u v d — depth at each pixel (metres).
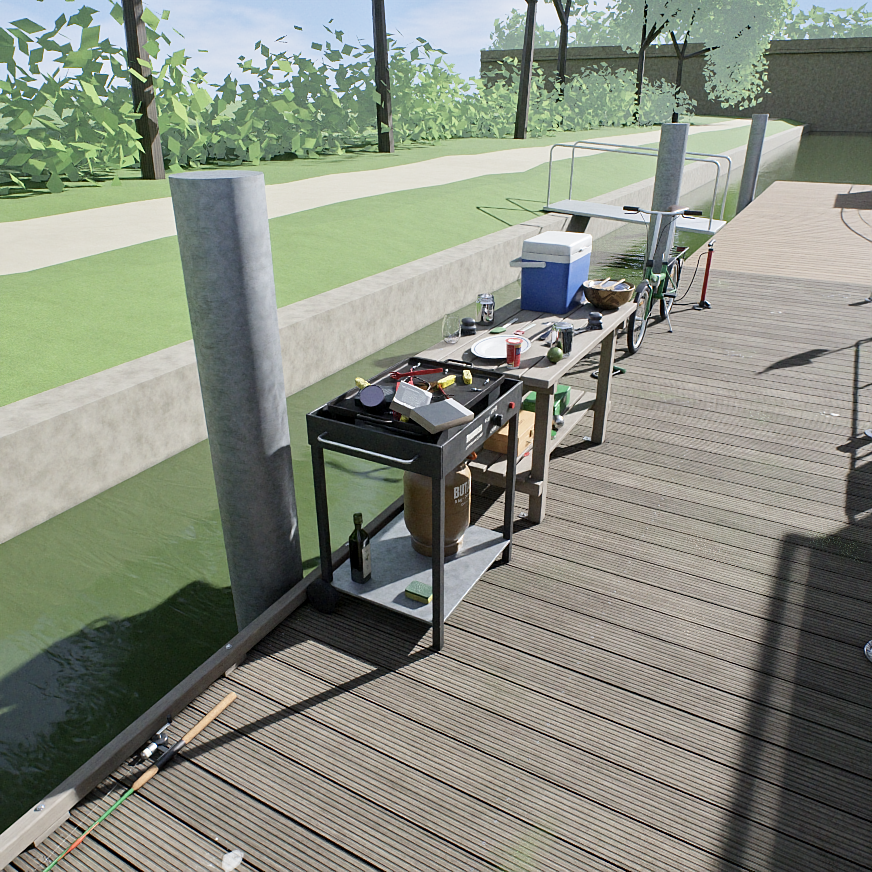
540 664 2.334
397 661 2.348
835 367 4.934
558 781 1.930
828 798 1.877
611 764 1.979
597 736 2.067
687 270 7.784
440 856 1.738
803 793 1.891
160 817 1.834
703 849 1.753
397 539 2.806
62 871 1.703
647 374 4.814
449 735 2.072
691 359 5.092
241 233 2.057
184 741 2.029
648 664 2.333
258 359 2.231
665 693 2.217
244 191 2.024
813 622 2.516
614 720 2.120
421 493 2.558
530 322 3.367
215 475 2.438
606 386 3.691
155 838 1.781
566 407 3.688
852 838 1.774
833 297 6.704
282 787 1.915
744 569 2.804
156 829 1.803
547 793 1.896
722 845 1.760
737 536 3.017
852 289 6.990
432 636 2.382
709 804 1.864
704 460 3.658
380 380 2.517
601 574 2.778
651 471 3.551
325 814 1.842
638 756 2.003
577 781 1.930
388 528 2.879
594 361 5.057
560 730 2.088
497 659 2.356
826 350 5.272
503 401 2.411
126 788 1.912
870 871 1.696
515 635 2.461
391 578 2.576
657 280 5.310
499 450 3.211
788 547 2.941
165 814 1.842
